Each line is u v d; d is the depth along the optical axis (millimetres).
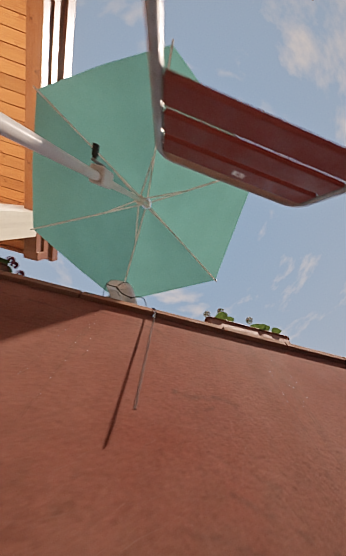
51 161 1541
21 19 1576
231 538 248
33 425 299
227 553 235
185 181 1766
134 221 1974
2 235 1615
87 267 1828
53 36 1557
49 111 1443
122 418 347
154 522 241
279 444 387
